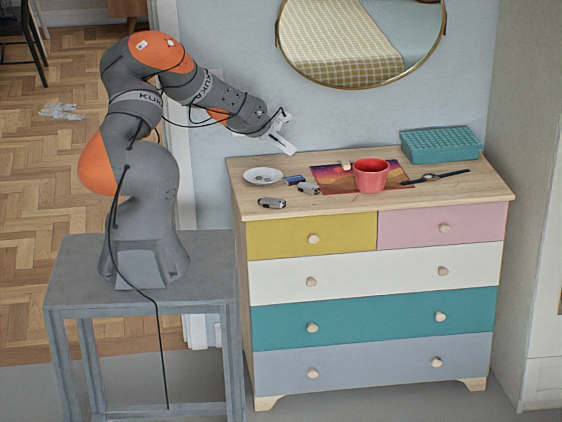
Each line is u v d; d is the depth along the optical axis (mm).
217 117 3192
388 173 3376
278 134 3304
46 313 2790
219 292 2810
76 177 5338
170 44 2891
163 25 3216
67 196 5154
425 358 3604
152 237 2799
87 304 2777
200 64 3325
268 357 3513
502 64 3353
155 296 2801
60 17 7416
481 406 3678
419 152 3398
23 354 4010
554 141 3005
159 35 2889
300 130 3511
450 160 3440
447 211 3249
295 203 3216
